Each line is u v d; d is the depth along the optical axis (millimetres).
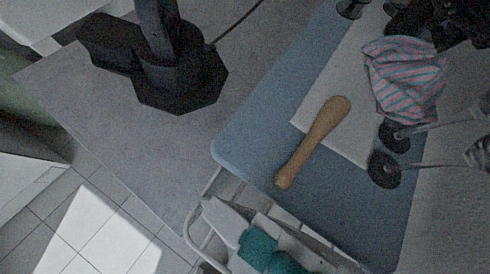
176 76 273
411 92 314
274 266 159
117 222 952
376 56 347
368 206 258
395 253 239
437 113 364
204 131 312
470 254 201
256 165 261
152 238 944
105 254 896
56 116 291
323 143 285
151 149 289
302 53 357
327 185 262
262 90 312
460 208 235
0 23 543
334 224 243
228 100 341
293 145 280
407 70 311
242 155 264
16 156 743
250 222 188
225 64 372
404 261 254
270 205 261
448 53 448
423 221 264
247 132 279
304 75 336
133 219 966
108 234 928
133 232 944
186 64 261
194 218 260
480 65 343
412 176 284
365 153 287
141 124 303
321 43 375
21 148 817
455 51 430
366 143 294
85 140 282
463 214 228
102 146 282
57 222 921
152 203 261
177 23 260
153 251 924
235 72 368
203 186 278
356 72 353
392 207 262
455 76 382
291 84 324
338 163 277
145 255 914
